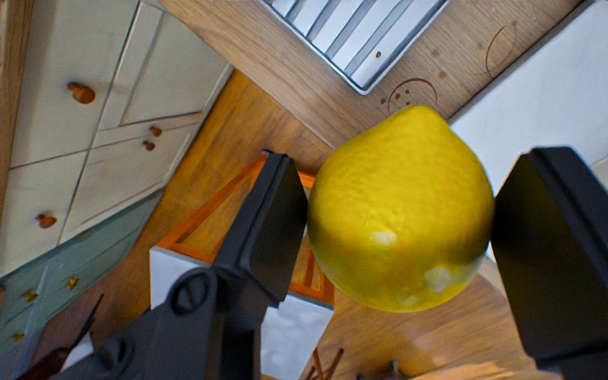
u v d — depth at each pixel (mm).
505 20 233
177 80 773
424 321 1608
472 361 1690
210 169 1391
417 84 268
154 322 52
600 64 214
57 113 488
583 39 209
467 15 236
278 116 1196
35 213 635
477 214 55
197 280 51
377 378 1765
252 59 285
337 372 2012
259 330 64
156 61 635
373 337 1757
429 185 53
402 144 56
